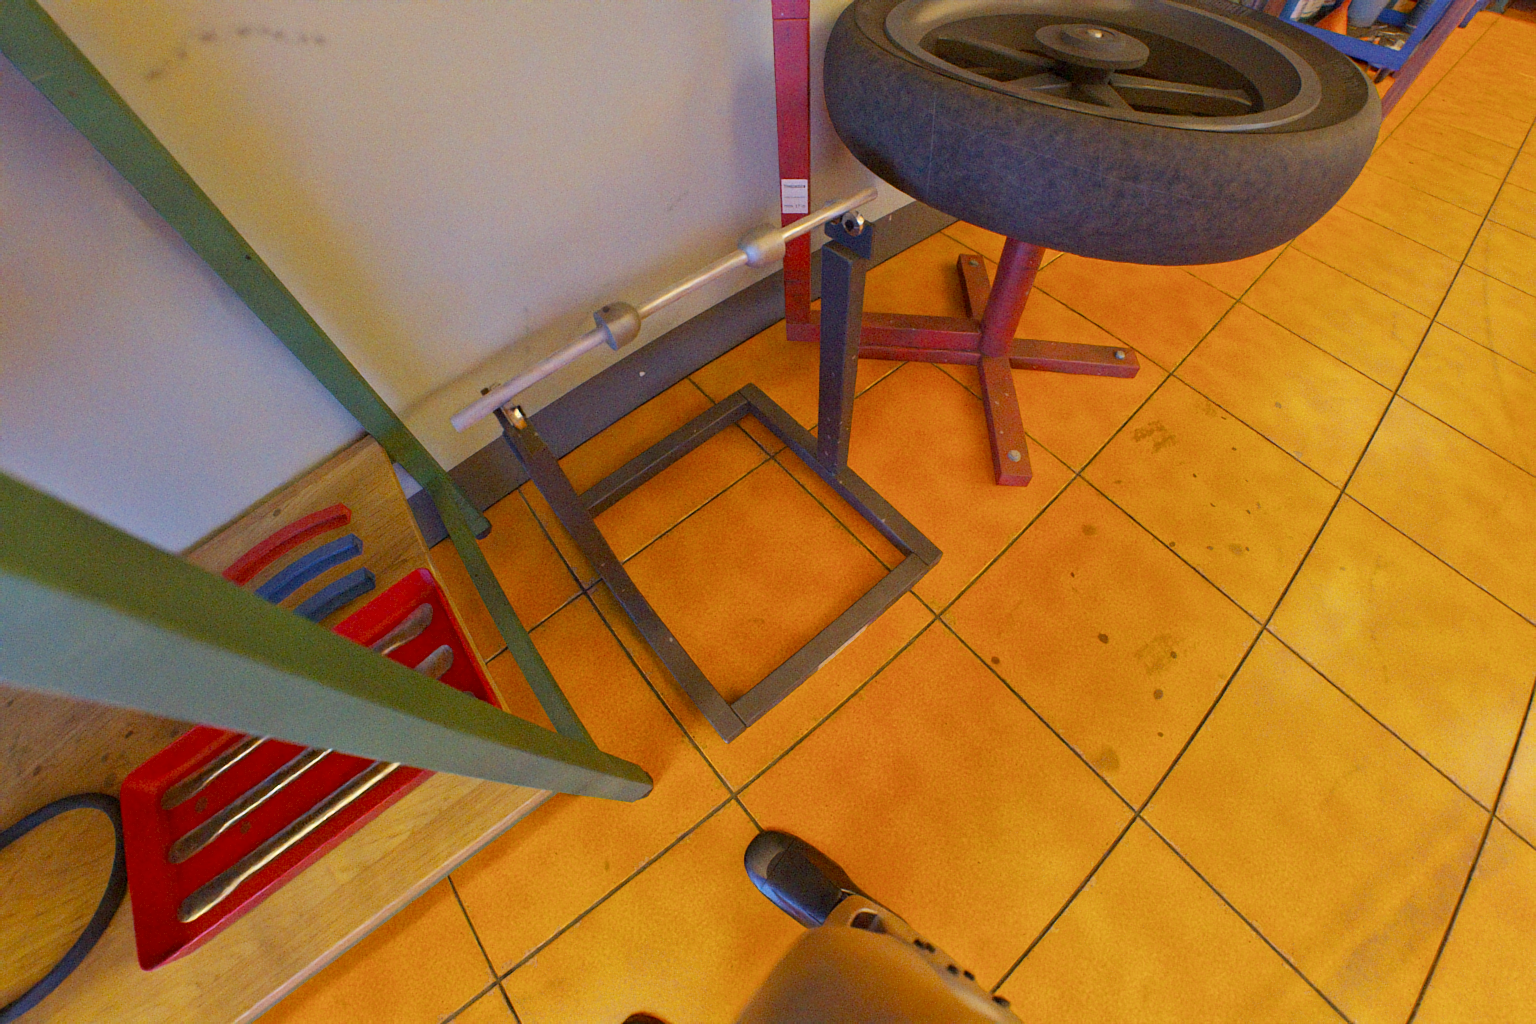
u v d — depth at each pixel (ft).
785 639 2.299
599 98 1.768
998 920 1.691
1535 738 1.761
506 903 1.811
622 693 2.218
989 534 2.478
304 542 1.726
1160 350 3.022
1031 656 2.173
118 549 0.385
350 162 1.420
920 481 2.650
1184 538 2.384
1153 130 1.183
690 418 2.943
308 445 1.883
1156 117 1.279
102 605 0.345
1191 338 3.065
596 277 2.289
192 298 1.357
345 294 1.651
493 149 1.664
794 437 2.676
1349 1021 1.414
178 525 1.707
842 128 1.754
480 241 1.850
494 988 1.664
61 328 1.188
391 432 1.940
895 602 2.306
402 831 1.243
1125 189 1.255
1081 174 1.270
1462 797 1.693
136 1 0.944
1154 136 1.180
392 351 1.891
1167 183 1.217
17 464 1.281
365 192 1.498
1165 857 1.731
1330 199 1.292
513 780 1.088
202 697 0.454
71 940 1.106
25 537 0.312
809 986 0.311
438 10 1.310
